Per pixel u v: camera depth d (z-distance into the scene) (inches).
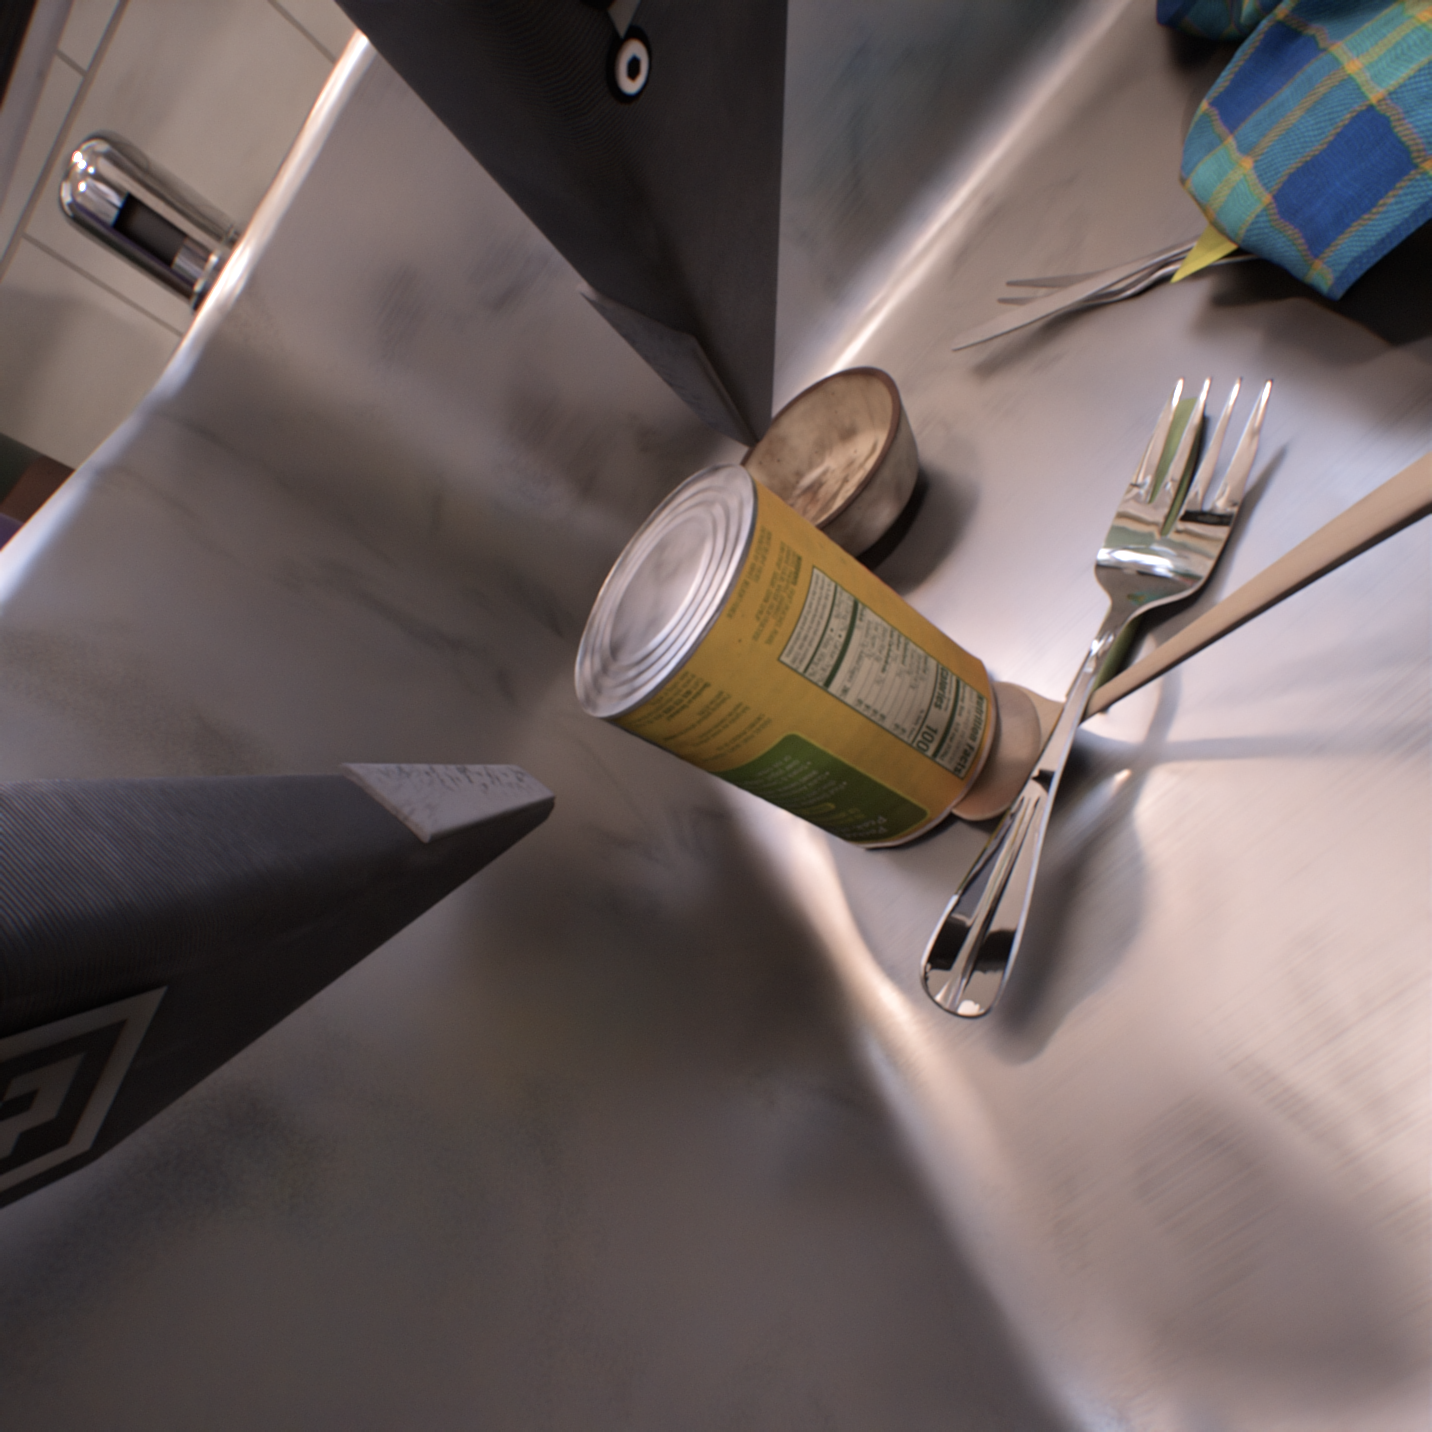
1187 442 8.13
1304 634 7.02
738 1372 4.72
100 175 10.63
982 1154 7.06
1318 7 7.36
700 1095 6.42
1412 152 6.41
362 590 9.49
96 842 2.42
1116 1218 6.22
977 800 8.40
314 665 7.58
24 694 5.13
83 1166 2.53
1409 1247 5.07
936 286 13.14
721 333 3.17
